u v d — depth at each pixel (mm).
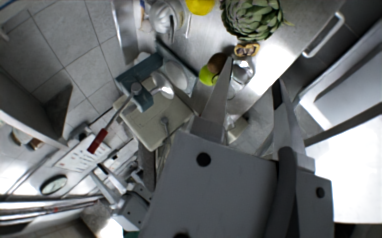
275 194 63
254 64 438
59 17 485
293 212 58
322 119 1015
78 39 625
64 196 1602
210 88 673
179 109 1026
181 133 75
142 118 974
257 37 252
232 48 460
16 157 726
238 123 1868
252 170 72
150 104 698
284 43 332
